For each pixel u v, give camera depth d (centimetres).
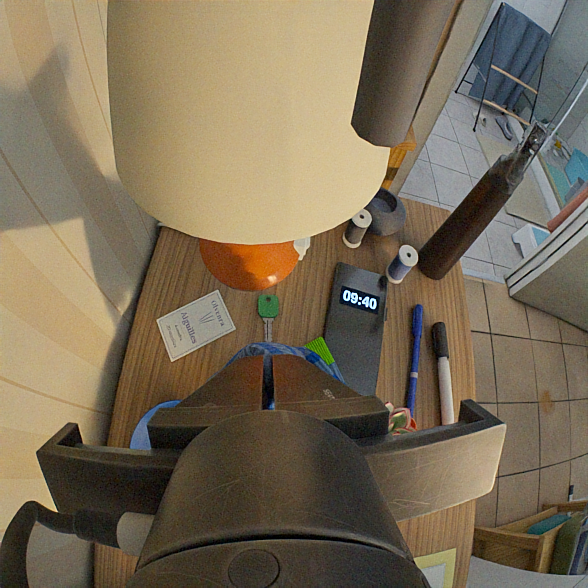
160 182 15.8
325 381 12.8
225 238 17.9
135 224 33.4
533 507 92.2
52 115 15.7
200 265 36.9
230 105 12.0
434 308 38.2
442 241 34.8
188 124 12.7
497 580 49.5
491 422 7.9
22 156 13.9
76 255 22.5
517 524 80.4
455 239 32.9
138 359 31.5
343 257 39.6
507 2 131.5
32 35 10.7
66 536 19.6
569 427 108.5
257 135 13.1
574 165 175.9
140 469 7.1
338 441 6.5
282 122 12.8
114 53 11.7
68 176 19.5
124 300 33.2
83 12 14.4
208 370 32.1
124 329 33.9
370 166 17.8
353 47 11.0
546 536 50.0
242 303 35.6
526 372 118.5
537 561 47.9
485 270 138.6
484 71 182.7
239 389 12.3
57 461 6.9
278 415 6.9
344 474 5.2
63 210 19.7
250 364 15.3
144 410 29.5
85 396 25.6
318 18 9.6
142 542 5.6
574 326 133.4
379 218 38.7
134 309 36.4
